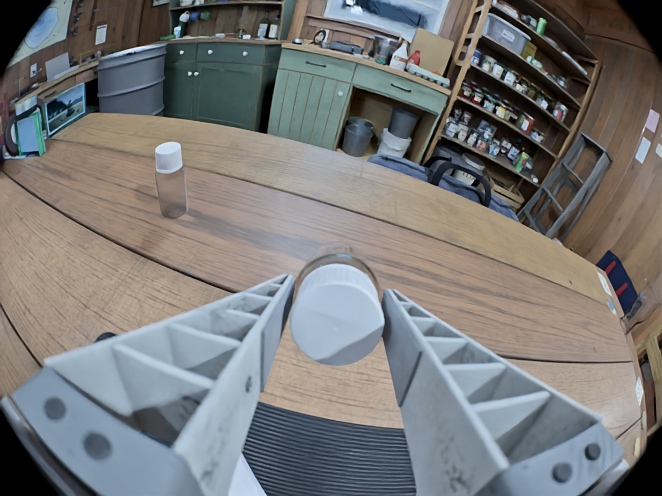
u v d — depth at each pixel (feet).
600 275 1.690
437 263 1.141
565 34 3.200
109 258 0.723
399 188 1.535
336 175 1.458
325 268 0.336
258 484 0.380
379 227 1.218
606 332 1.103
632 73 1.816
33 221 0.646
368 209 1.296
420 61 5.329
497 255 1.323
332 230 1.124
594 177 3.870
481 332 0.914
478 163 6.829
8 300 0.363
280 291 0.286
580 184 4.666
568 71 4.262
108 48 4.498
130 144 1.266
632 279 2.582
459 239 1.323
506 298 1.090
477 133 6.261
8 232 0.515
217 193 1.118
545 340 0.946
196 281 0.786
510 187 7.584
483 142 6.015
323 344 0.276
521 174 6.147
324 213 1.192
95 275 0.656
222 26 5.666
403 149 6.735
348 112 6.897
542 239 1.692
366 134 6.827
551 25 3.336
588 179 3.971
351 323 0.273
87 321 0.540
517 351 0.874
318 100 5.688
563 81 4.455
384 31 5.387
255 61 5.247
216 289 0.789
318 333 0.275
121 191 0.969
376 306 0.271
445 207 1.529
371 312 0.271
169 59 5.144
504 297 1.092
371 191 1.426
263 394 0.603
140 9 4.610
